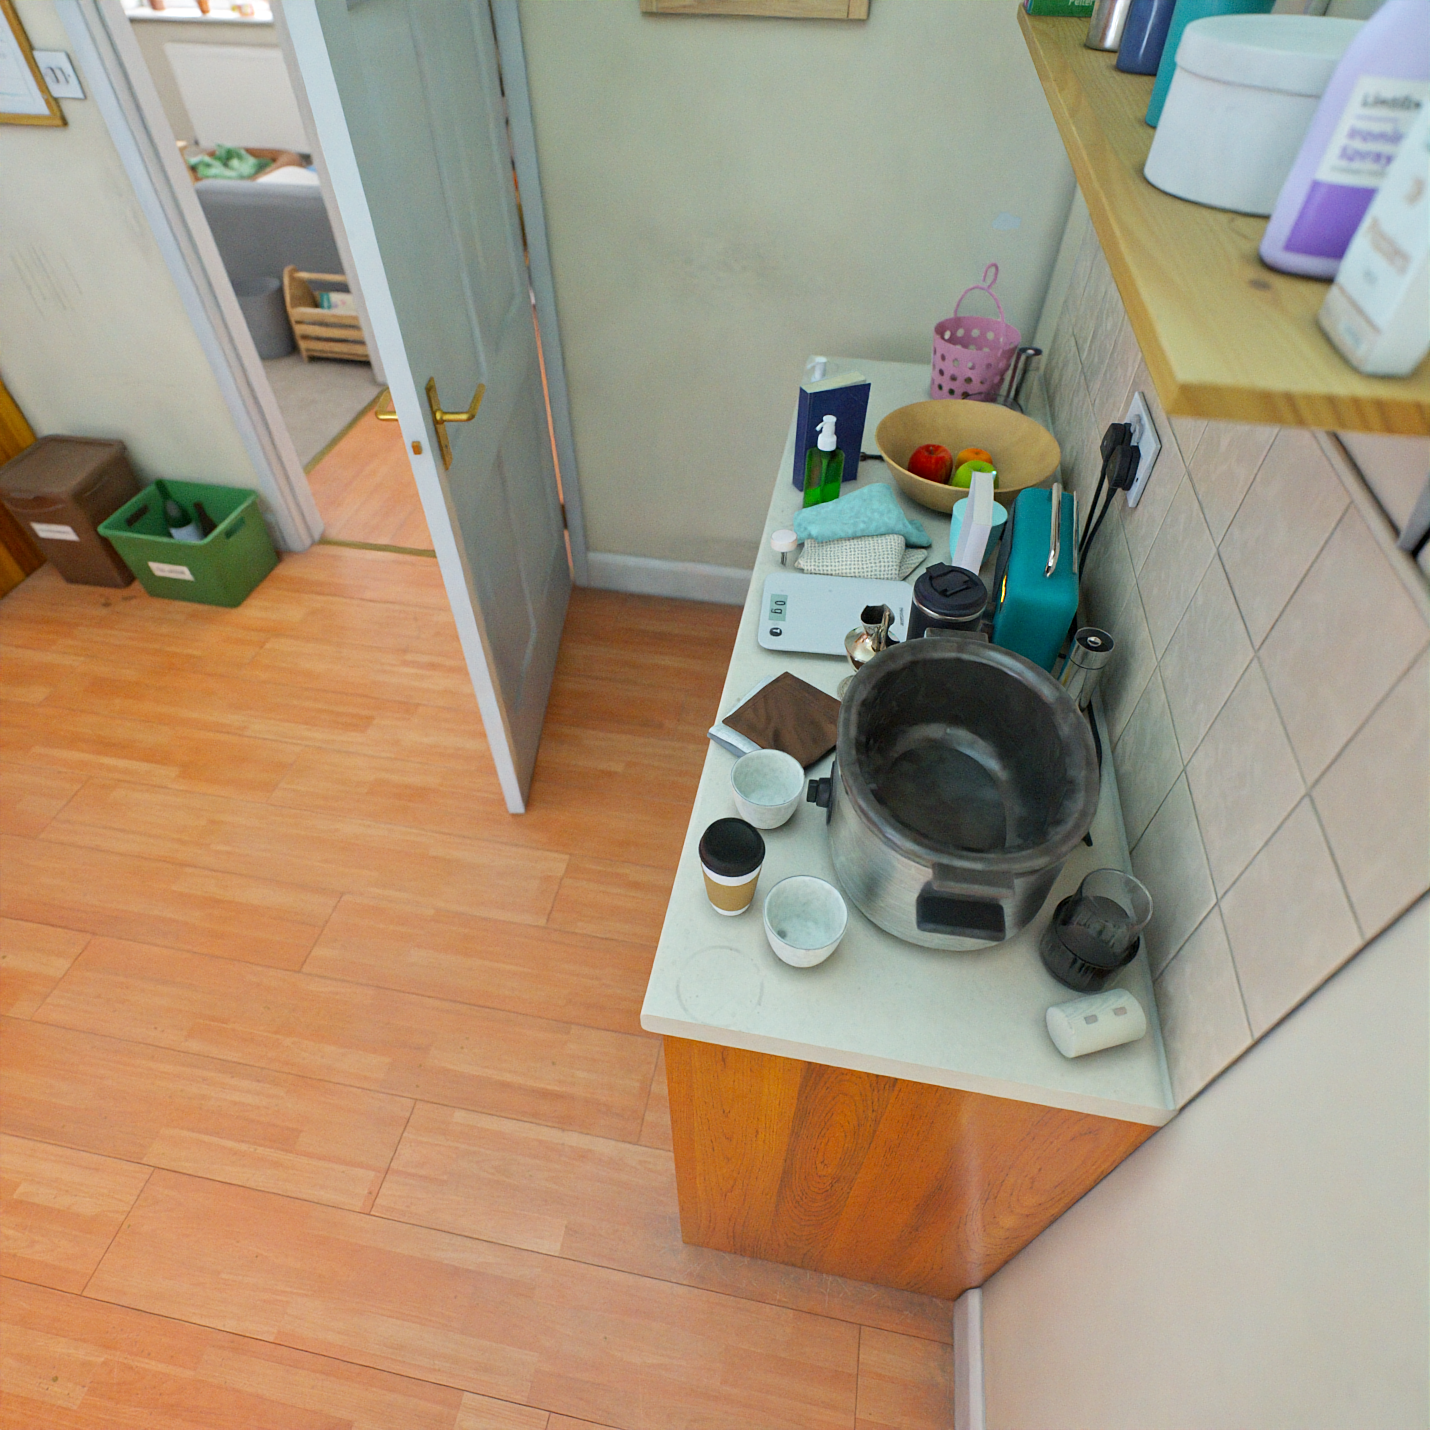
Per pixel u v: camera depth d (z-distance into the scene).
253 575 2.705
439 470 1.439
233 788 2.168
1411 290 0.391
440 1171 1.556
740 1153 1.074
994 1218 1.072
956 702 0.978
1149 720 0.944
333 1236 1.484
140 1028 1.737
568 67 1.763
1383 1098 0.515
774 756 0.972
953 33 1.612
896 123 1.728
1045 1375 1.005
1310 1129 0.580
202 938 1.877
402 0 1.278
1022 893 0.782
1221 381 0.415
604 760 2.239
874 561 1.267
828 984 0.845
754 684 1.139
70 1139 1.591
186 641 2.554
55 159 2.093
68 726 2.313
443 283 1.462
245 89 5.551
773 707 1.092
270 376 3.770
